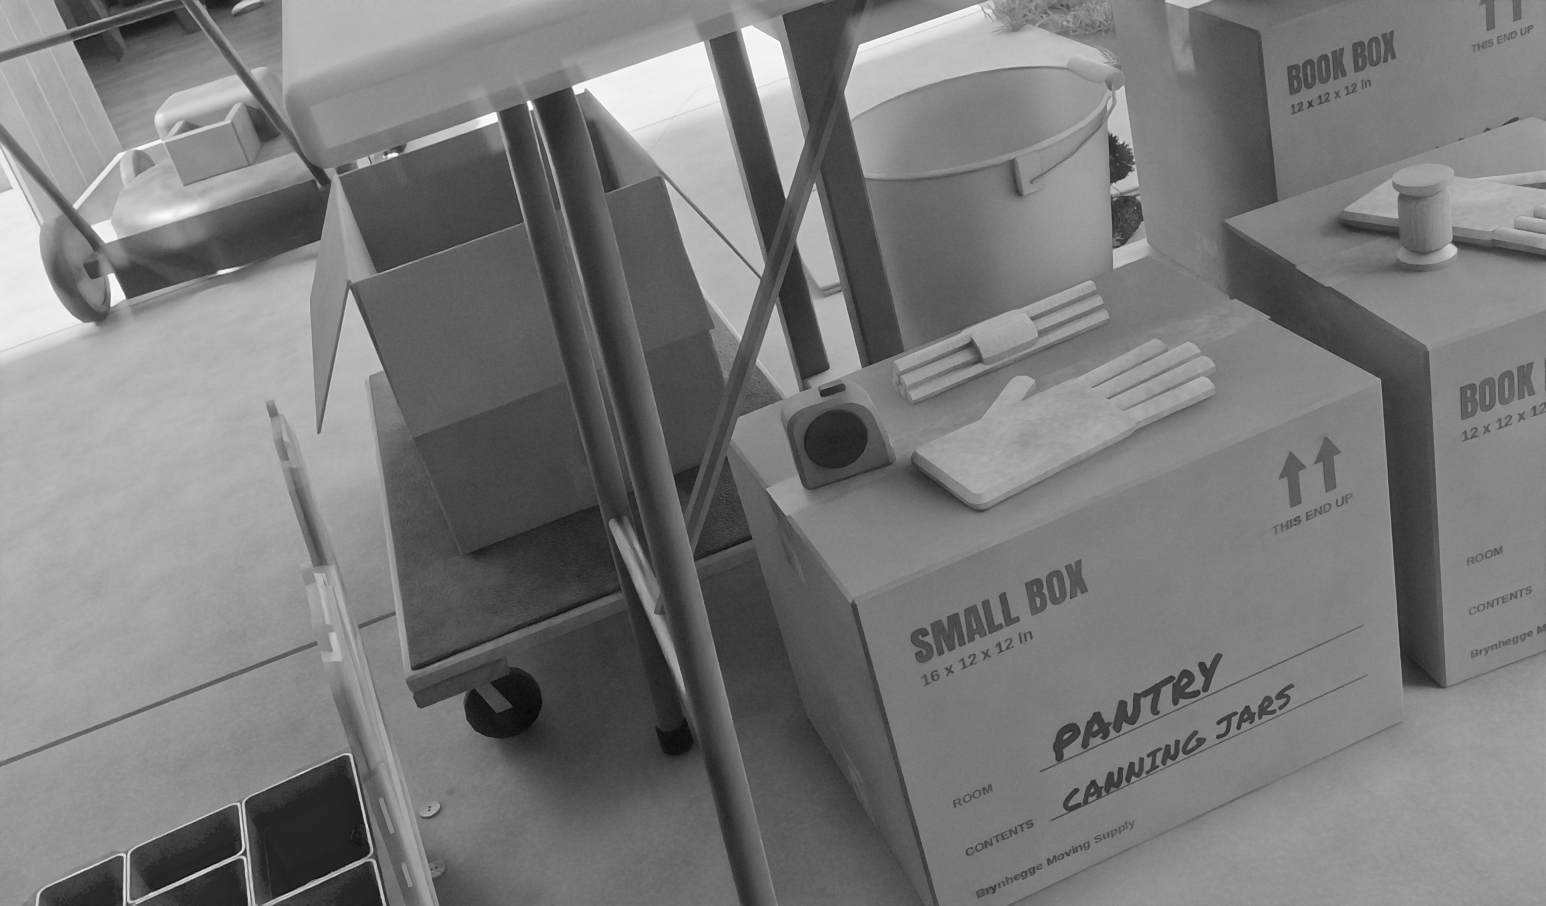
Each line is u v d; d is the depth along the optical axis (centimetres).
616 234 143.4
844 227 132.3
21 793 164.5
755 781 135.2
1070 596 105.4
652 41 74.5
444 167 179.0
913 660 103.3
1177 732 113.7
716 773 99.2
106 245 298.4
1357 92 144.3
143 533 213.8
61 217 298.7
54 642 192.6
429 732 154.5
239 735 163.1
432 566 154.5
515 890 131.1
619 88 358.9
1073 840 114.7
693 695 96.7
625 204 143.9
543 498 154.7
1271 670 114.2
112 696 177.2
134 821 154.6
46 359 294.4
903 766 106.7
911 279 150.8
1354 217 126.6
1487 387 110.9
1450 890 106.3
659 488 90.2
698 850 129.5
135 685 178.0
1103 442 107.0
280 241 303.1
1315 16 140.0
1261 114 143.8
